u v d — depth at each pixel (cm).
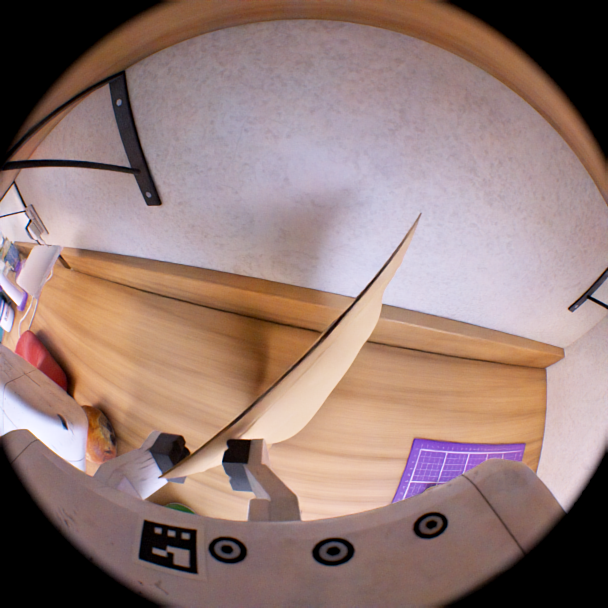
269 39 6.4
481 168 11.0
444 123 9.4
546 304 19.2
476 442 25.7
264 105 11.3
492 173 10.8
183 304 35.0
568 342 23.9
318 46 6.8
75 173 15.2
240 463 6.6
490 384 30.3
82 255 31.0
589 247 8.6
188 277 29.2
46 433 5.7
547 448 20.0
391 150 12.7
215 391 29.3
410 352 33.1
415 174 13.7
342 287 28.0
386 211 17.4
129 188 18.6
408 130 10.9
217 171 16.7
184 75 8.4
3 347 5.7
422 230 17.9
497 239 15.5
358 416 28.7
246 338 33.1
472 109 7.5
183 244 26.5
